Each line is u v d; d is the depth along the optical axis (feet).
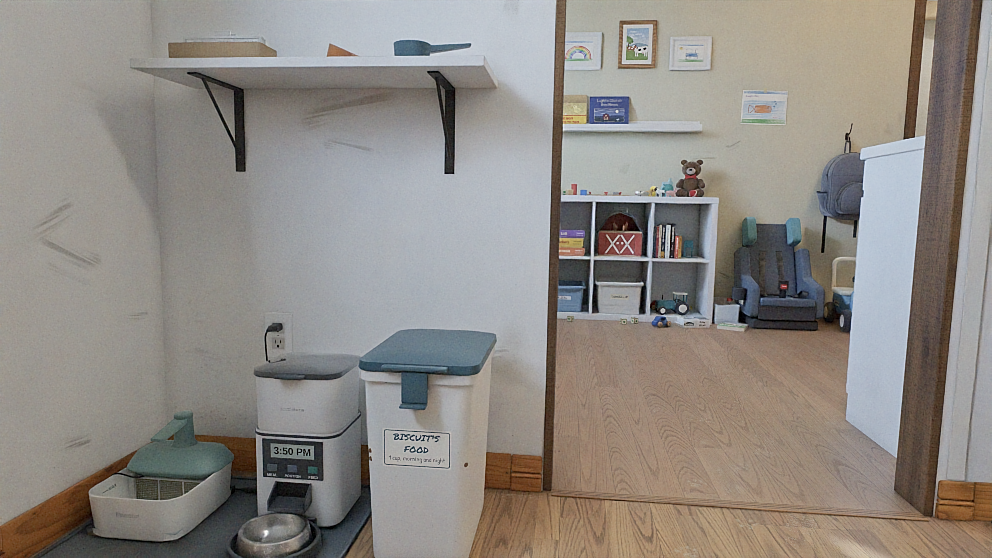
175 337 5.435
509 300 5.077
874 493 5.268
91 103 4.549
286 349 5.314
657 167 14.098
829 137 13.633
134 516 4.242
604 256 13.414
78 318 4.489
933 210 4.866
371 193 5.111
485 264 5.068
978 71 4.524
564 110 14.047
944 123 4.757
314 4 5.003
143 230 5.148
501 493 5.143
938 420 4.792
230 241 5.288
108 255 4.764
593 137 14.184
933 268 4.843
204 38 4.699
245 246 5.278
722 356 10.163
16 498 4.023
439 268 5.113
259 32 5.076
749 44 13.617
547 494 5.140
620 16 13.851
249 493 5.023
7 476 3.953
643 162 14.120
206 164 5.241
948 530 4.670
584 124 13.845
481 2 4.859
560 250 13.339
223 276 5.328
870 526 4.709
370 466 4.033
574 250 13.316
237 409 5.440
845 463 5.891
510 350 5.119
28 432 4.098
